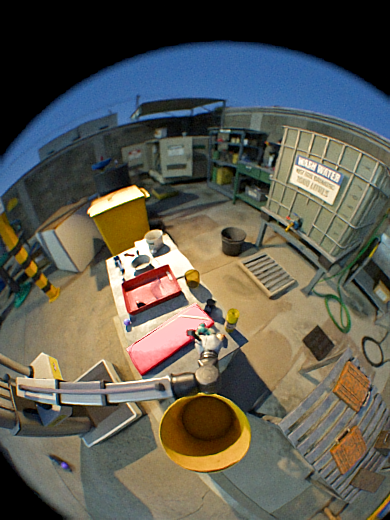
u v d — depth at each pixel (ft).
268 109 4.338
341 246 3.582
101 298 4.890
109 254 6.106
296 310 5.264
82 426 1.872
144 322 2.459
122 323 2.405
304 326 4.959
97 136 5.623
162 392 1.246
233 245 5.821
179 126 9.191
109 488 1.610
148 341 2.199
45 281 3.981
